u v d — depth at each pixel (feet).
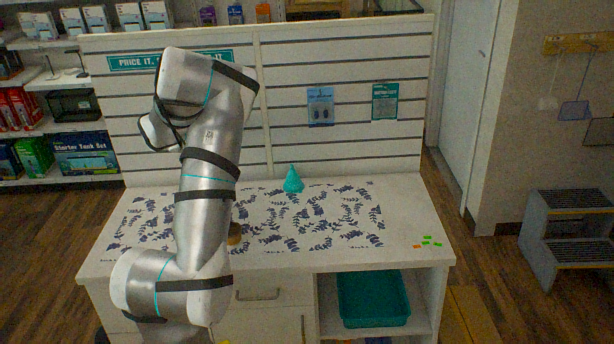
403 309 5.400
